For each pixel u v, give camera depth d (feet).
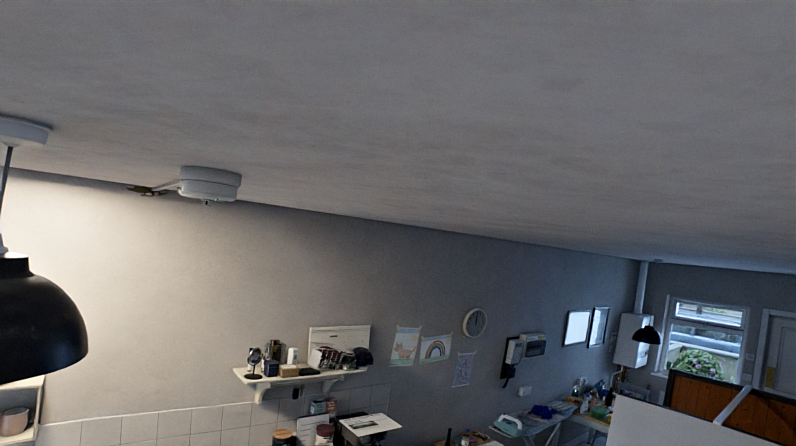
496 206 3.495
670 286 16.084
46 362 1.713
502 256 10.813
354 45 0.826
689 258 9.472
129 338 5.557
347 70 0.965
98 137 2.110
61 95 1.341
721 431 5.856
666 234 4.108
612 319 15.694
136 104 1.398
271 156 2.259
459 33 0.729
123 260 5.474
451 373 9.895
